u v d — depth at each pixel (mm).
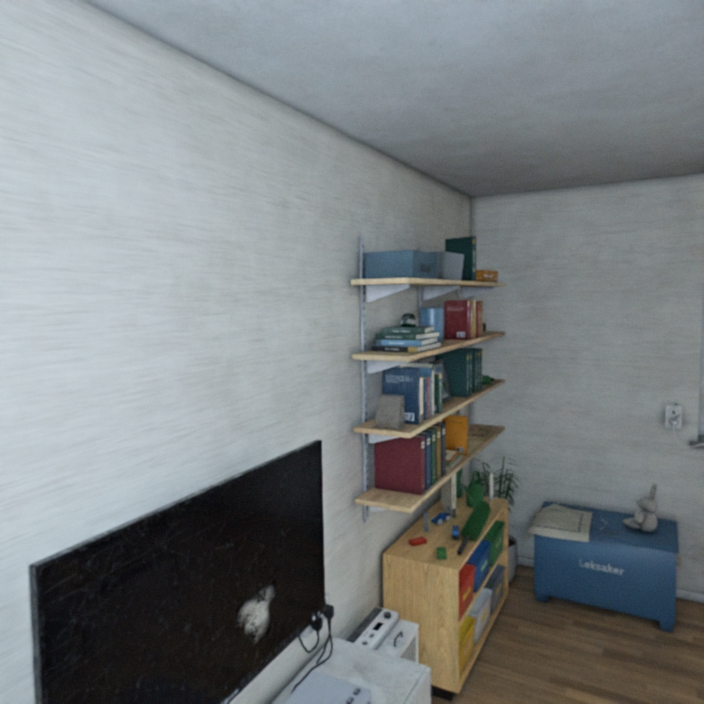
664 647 2926
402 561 2594
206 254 1583
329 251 2169
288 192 1921
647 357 3356
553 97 1880
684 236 3220
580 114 2066
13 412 1126
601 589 3180
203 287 1576
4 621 1128
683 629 3079
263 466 1591
